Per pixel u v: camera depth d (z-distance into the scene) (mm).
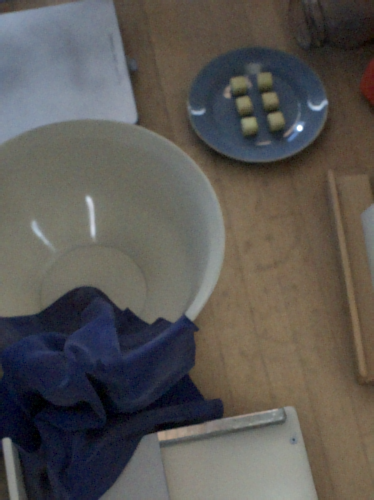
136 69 1098
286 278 1021
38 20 1106
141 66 1117
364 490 943
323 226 1041
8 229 989
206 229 915
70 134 942
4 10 1150
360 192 1038
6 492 951
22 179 965
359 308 993
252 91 1094
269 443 930
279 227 1042
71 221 1017
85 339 871
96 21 1104
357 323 970
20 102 1068
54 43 1095
